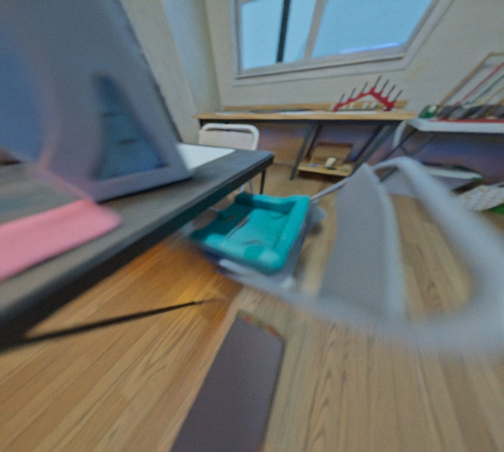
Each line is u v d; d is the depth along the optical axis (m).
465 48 0.857
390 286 0.102
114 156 0.227
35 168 0.180
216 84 1.612
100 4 0.128
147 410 0.434
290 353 0.522
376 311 0.099
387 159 1.497
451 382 0.458
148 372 0.496
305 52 1.178
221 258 0.424
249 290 0.704
